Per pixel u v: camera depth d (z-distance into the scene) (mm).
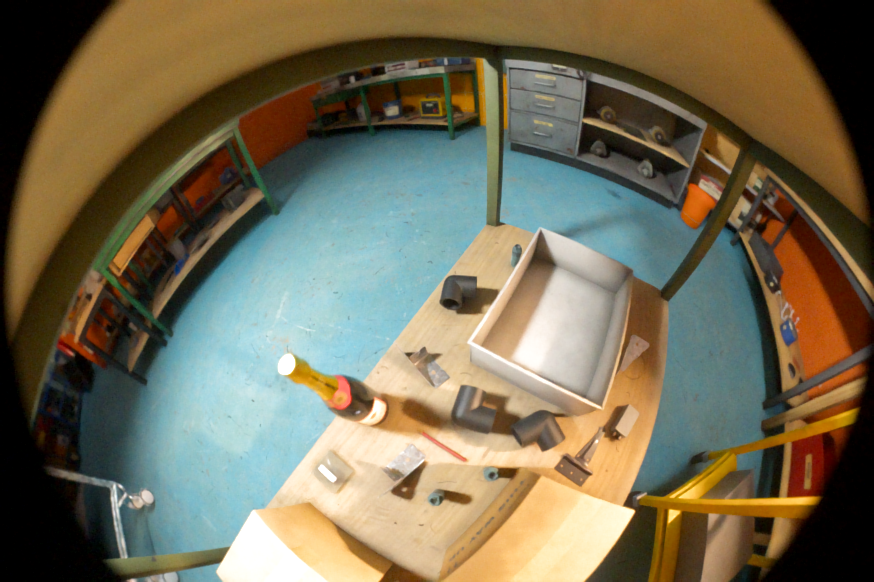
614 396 442
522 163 1549
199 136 94
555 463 379
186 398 656
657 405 389
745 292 631
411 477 400
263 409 669
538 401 477
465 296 612
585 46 169
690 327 651
